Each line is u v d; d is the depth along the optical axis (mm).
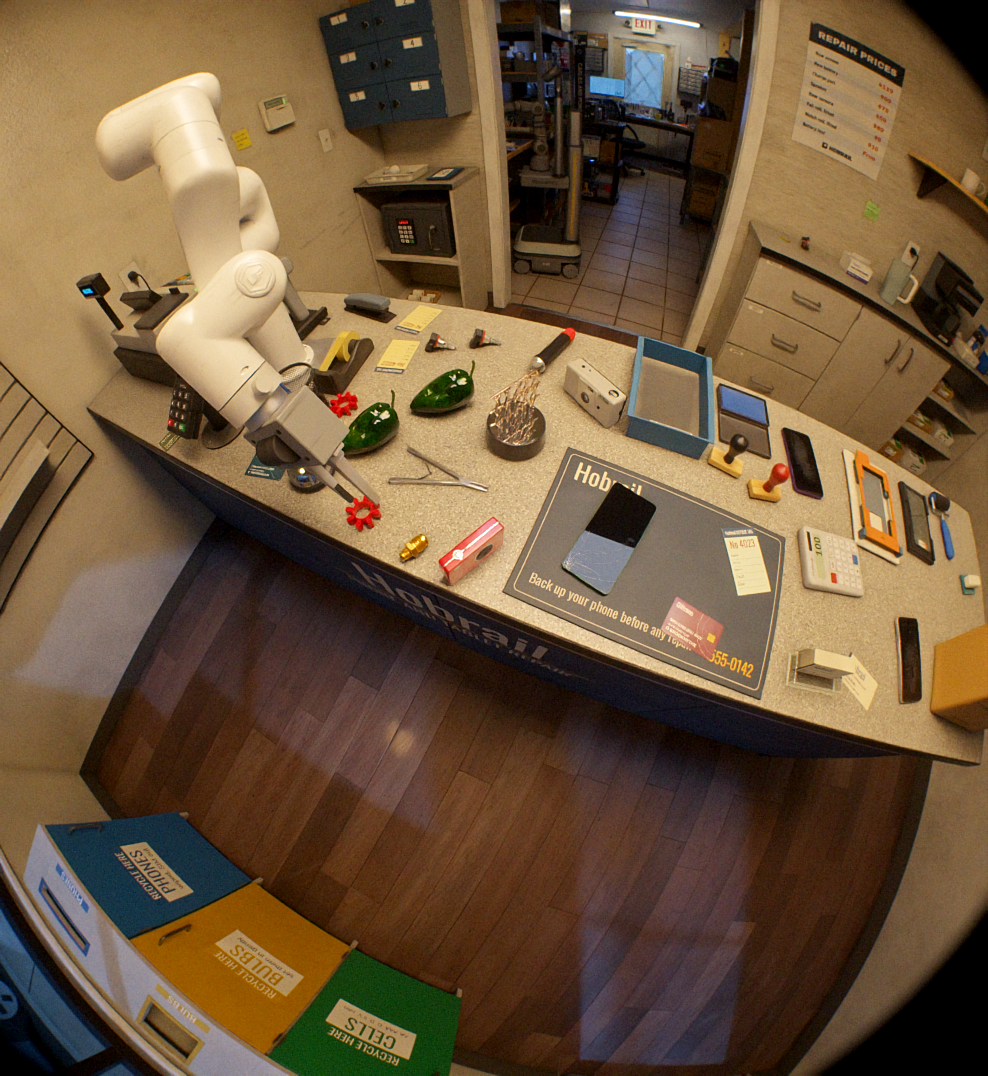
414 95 1124
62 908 363
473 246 1853
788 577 440
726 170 2298
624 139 3432
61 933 315
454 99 1150
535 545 531
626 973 625
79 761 1096
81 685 1117
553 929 787
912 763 637
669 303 2183
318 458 378
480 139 1421
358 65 1038
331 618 1469
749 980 431
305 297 974
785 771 878
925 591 347
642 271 2410
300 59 937
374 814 1086
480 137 1412
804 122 612
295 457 395
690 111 3185
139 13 354
